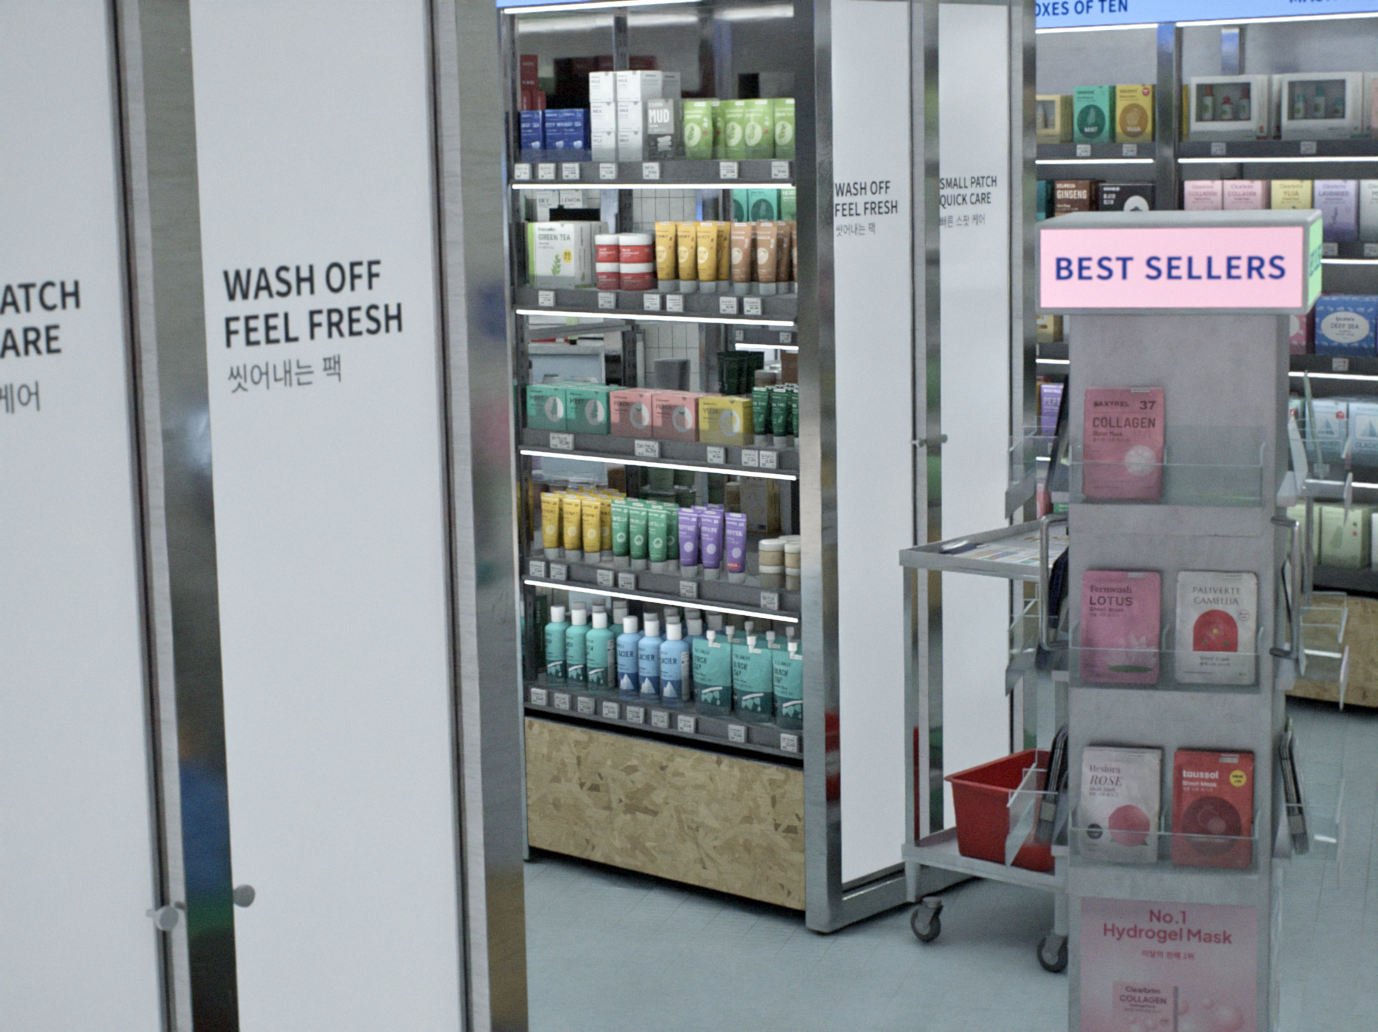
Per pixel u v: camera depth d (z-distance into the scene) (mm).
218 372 2385
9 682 2246
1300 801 3992
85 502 2289
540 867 6253
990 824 5482
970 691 6043
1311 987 5273
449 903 2660
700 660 5878
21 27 2200
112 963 2353
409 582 2582
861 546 5691
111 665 2324
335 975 2554
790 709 5698
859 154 5569
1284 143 7526
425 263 2561
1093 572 3950
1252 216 3899
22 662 2254
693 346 10930
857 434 5646
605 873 6190
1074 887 3958
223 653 2417
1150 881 3924
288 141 2422
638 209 10907
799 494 5795
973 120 5862
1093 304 3872
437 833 2639
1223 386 3882
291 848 2498
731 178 5571
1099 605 3945
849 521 5652
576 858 6323
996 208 5956
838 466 5607
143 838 2367
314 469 2479
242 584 2426
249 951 2470
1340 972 5361
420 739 2611
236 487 2411
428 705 2615
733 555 5748
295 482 2463
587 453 5967
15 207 2210
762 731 5733
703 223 5700
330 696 2518
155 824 2370
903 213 5700
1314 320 7603
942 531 5908
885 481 5735
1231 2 7564
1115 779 3980
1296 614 3864
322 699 2511
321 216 2459
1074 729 4024
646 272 5857
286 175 2424
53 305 2247
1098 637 3944
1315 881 6003
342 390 2496
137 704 2349
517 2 5933
